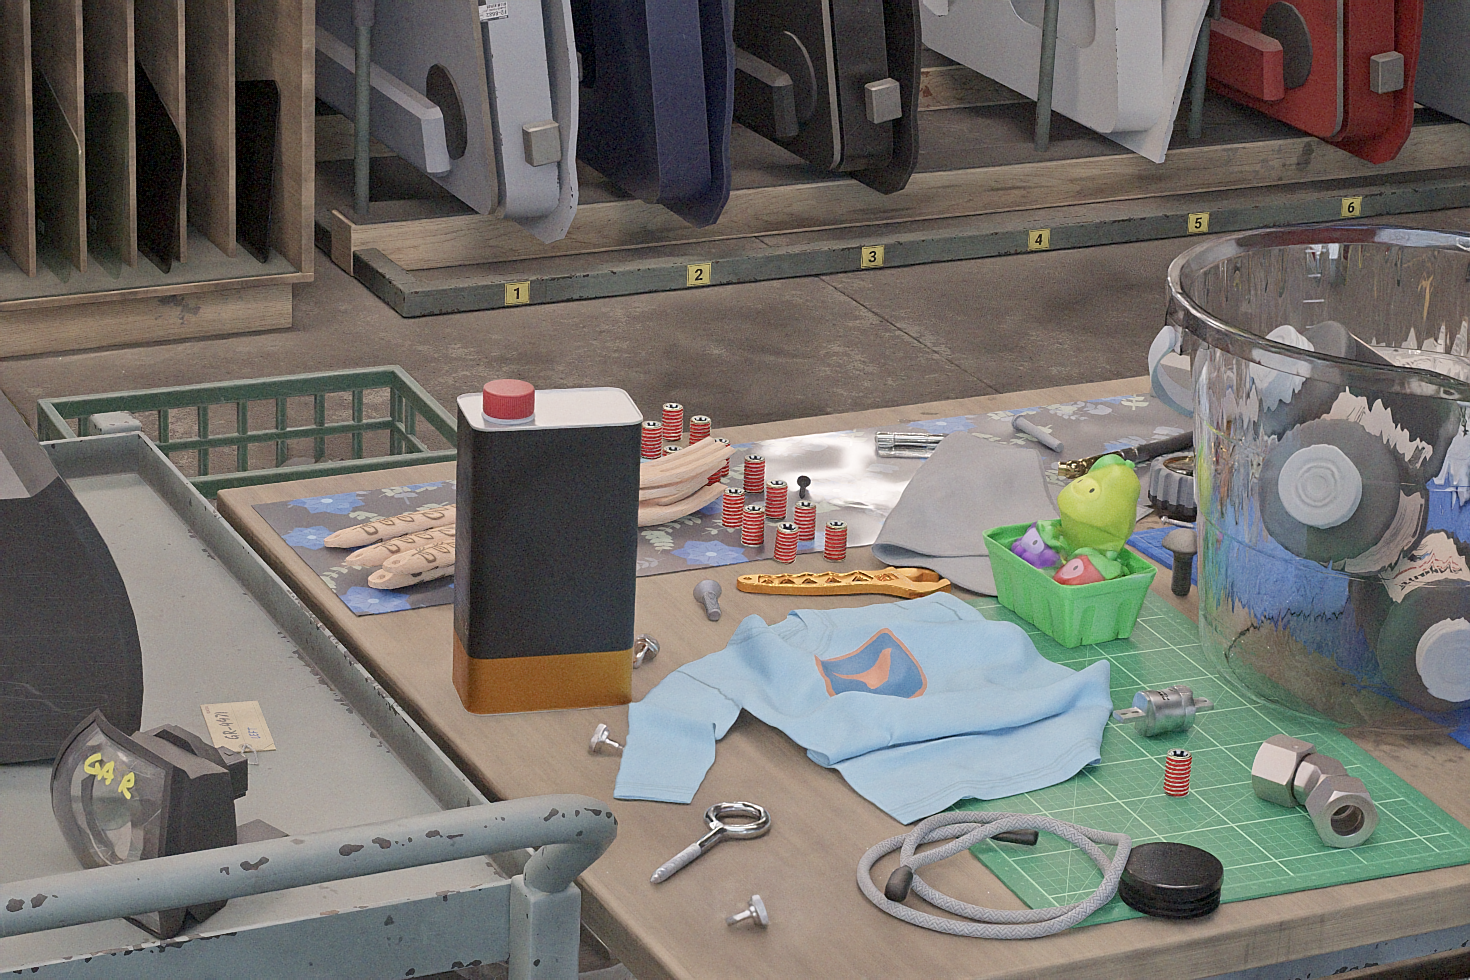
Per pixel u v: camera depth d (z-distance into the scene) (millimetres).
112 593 2132
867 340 5610
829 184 6107
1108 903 2129
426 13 5673
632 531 2323
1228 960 2121
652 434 2772
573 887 1983
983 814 2213
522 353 5482
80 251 5412
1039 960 2068
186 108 5621
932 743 2300
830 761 2276
